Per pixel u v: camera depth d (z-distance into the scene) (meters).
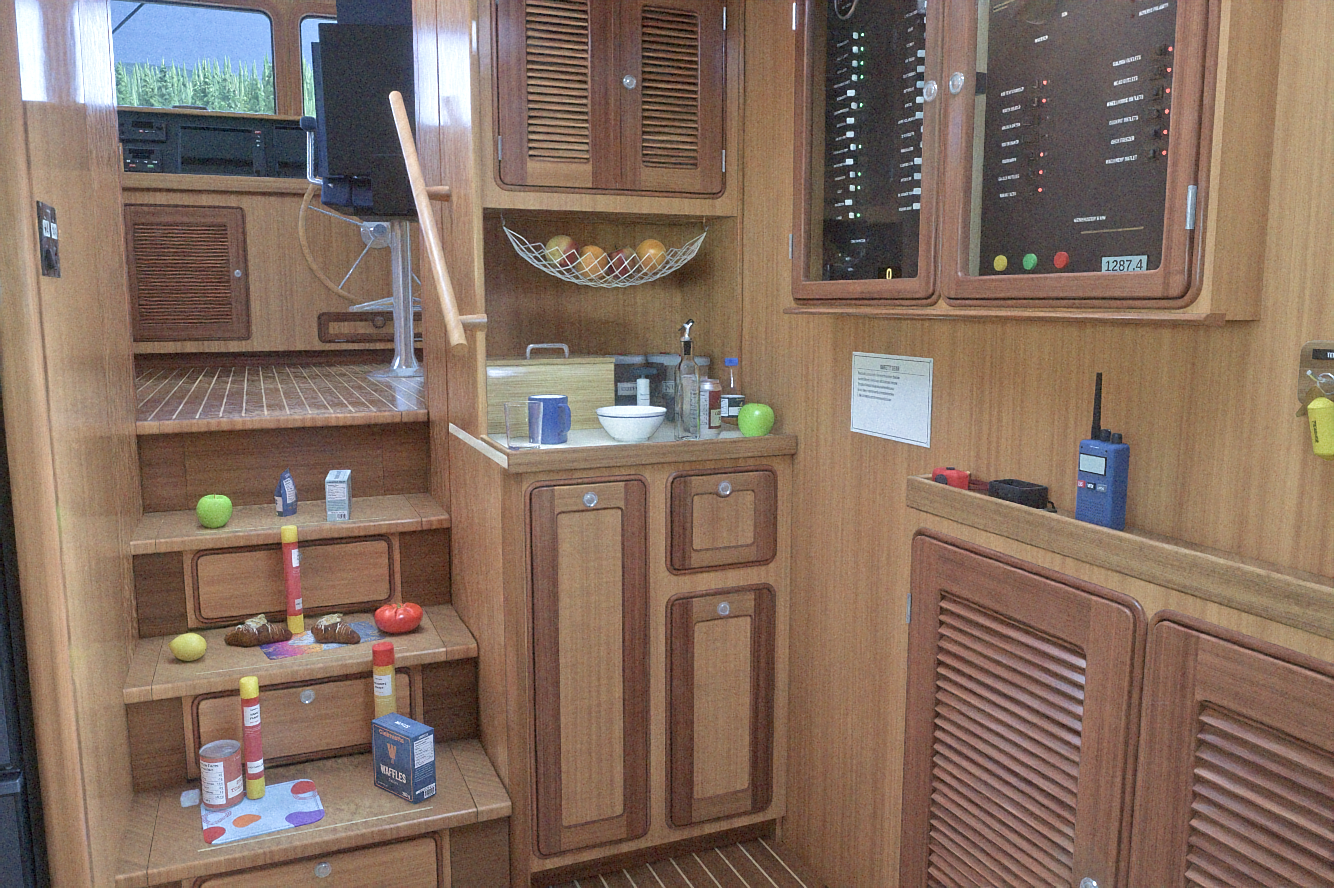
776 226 2.111
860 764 1.918
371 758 2.137
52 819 1.416
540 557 1.899
